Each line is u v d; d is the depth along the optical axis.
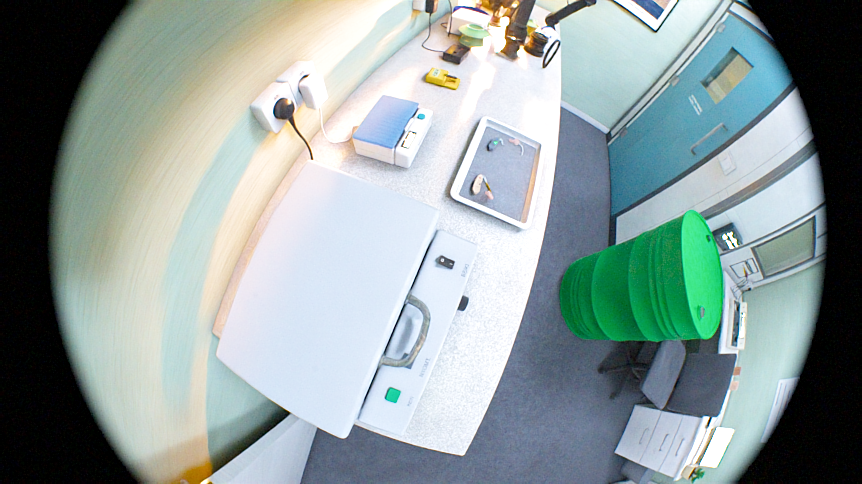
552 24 0.782
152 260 0.176
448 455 0.997
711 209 0.651
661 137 1.132
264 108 0.285
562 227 1.541
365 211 0.305
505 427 1.086
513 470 0.975
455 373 0.393
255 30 0.196
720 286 0.578
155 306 0.183
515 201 0.514
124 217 0.113
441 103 0.589
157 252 0.185
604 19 0.997
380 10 0.441
